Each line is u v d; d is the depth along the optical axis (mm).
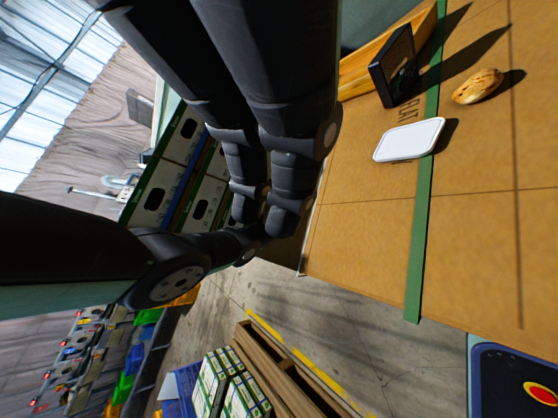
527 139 191
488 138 216
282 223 87
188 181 460
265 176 86
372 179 315
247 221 105
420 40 318
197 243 61
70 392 2331
